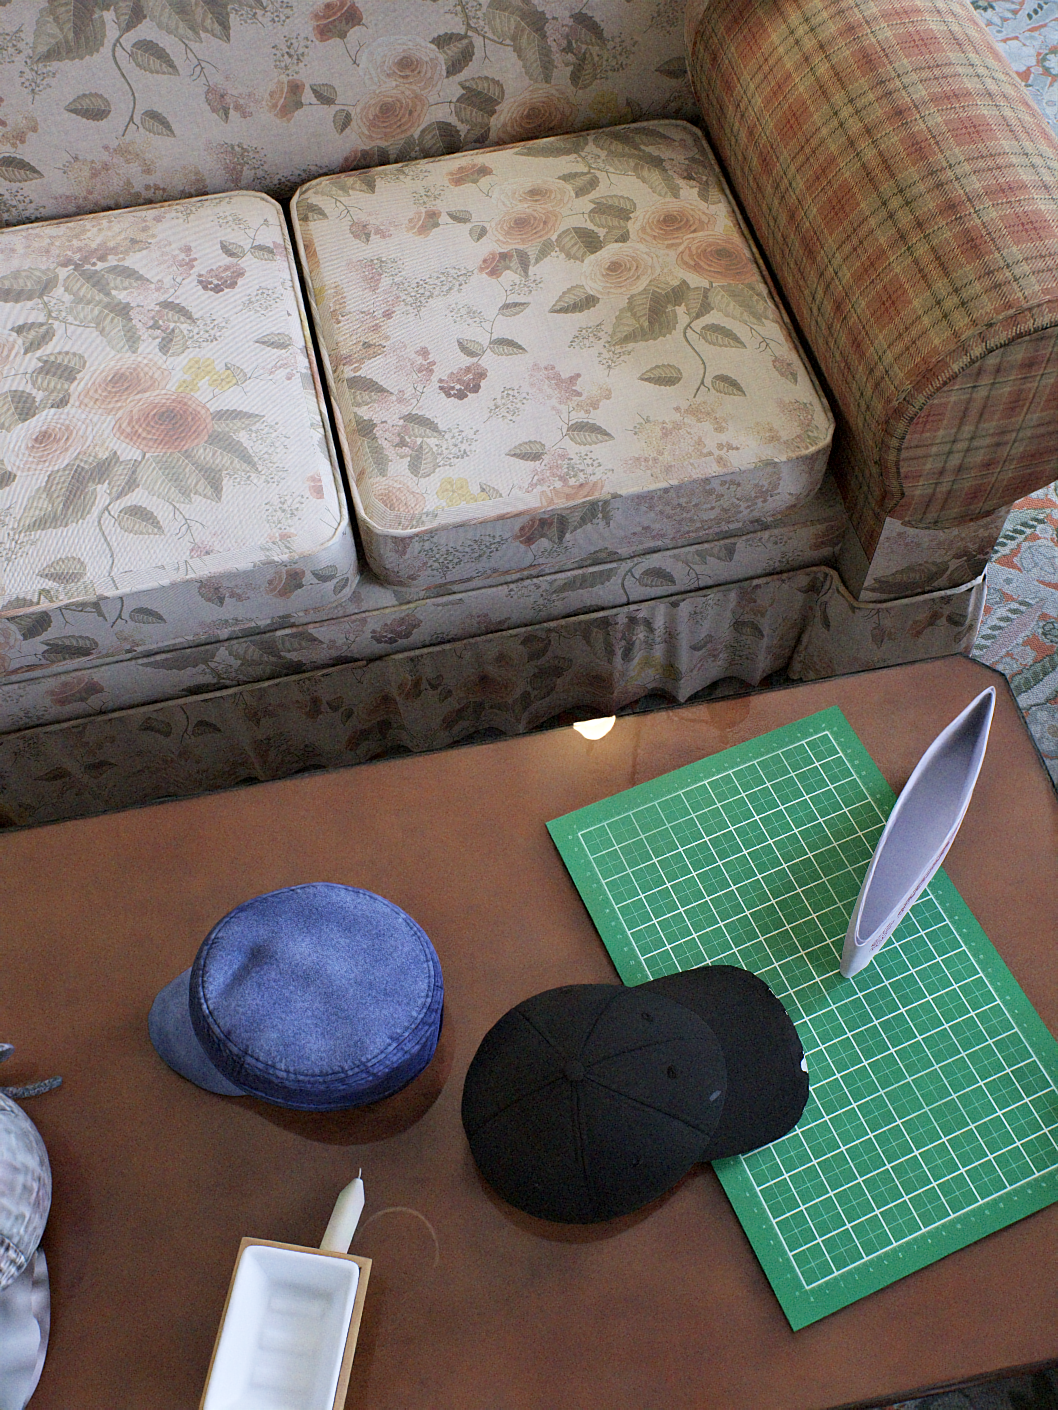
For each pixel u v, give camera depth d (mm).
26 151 1587
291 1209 1044
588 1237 1030
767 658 1720
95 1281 1022
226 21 1535
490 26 1604
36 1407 981
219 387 1470
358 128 1652
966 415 1307
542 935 1152
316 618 1487
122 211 1641
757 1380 980
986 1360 984
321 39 1571
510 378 1466
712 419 1441
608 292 1527
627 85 1689
